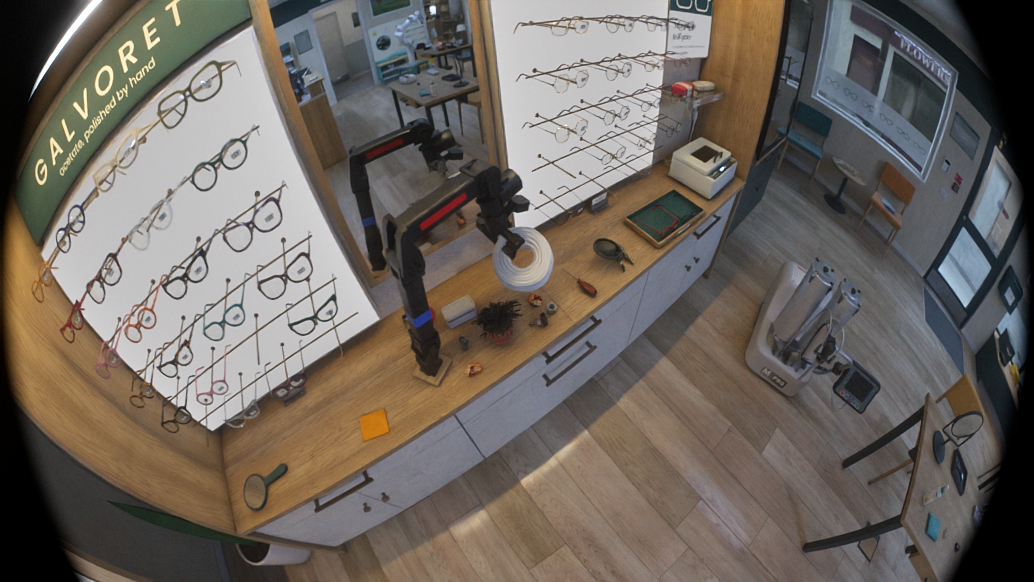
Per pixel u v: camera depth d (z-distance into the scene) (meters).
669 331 1.786
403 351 0.983
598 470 1.362
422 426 0.827
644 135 1.276
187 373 0.597
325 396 0.893
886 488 0.775
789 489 1.072
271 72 0.466
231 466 0.715
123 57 0.157
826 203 2.466
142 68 0.213
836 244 2.075
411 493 1.134
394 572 1.091
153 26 0.182
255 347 0.740
